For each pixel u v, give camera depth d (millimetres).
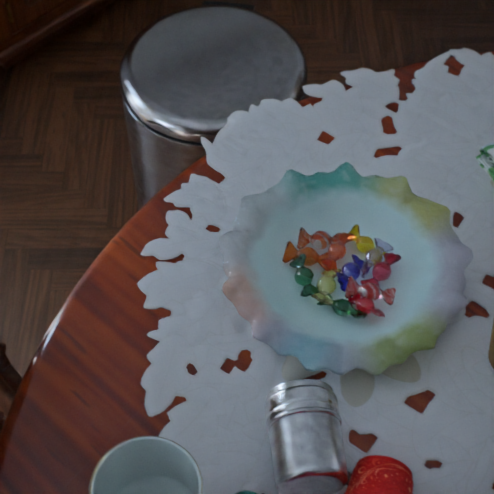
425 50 2293
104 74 2252
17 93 2219
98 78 2244
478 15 2365
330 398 843
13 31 2145
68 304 967
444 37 2319
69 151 2115
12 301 1893
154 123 1477
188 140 1471
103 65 2269
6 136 2142
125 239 1011
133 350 935
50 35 2305
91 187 2057
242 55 1534
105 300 968
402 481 804
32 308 1883
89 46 2307
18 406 902
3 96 2213
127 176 2074
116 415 895
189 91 1490
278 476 812
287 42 1556
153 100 1483
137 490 846
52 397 906
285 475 804
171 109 1472
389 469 807
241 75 1509
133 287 976
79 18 2344
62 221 2005
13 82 2239
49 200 2037
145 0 2401
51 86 2231
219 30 1569
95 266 993
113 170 2083
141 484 848
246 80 1503
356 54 2286
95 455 872
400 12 2371
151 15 2369
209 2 1636
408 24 2346
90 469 865
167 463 822
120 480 827
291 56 1537
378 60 2274
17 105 2197
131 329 948
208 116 1463
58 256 1954
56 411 898
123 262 994
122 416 894
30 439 881
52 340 942
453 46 2301
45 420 892
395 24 2346
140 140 1543
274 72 1515
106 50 2298
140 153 1574
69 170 2084
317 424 820
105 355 932
